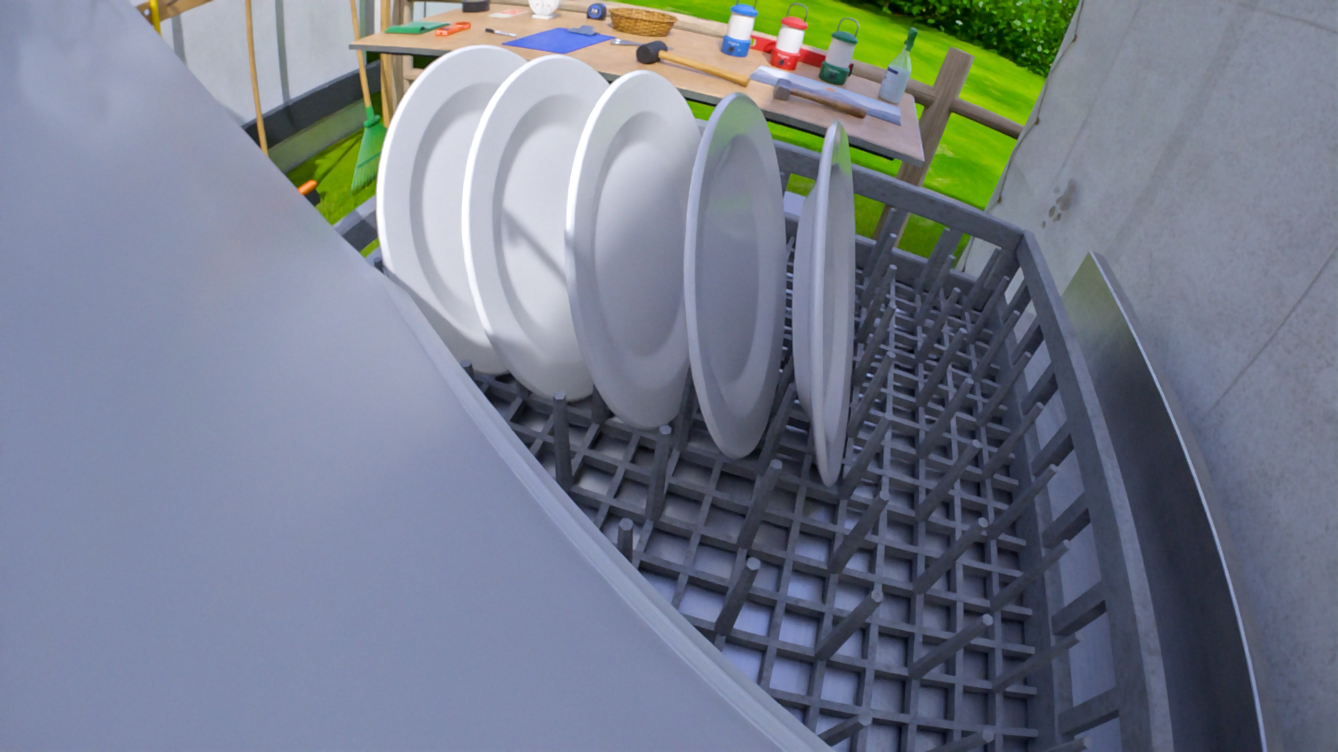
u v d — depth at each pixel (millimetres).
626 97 248
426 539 60
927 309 486
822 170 227
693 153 349
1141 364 407
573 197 213
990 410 414
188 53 1061
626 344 297
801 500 336
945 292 565
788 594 303
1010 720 272
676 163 338
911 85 1973
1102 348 473
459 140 270
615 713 63
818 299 219
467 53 246
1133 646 217
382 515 55
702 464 347
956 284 556
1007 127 2001
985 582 338
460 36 1369
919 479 371
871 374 447
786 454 367
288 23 1507
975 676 289
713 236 276
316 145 2046
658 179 321
